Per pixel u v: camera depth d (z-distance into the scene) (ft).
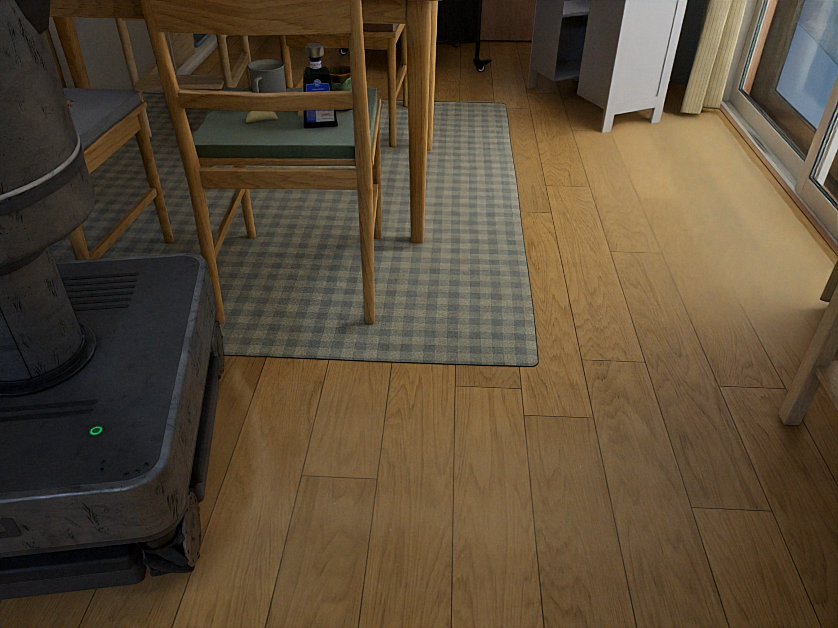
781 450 4.627
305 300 5.934
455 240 6.739
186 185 7.644
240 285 6.107
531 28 11.988
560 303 5.942
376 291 6.048
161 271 4.636
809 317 5.803
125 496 3.228
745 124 9.126
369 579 3.854
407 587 3.817
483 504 4.264
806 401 4.664
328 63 11.121
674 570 3.909
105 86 9.980
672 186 7.718
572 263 6.447
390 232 6.855
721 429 4.777
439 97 9.917
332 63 11.122
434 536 4.079
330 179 5.008
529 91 10.136
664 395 5.043
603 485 4.386
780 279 6.254
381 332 5.591
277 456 4.561
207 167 5.240
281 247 6.620
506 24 11.970
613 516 4.198
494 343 5.486
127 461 3.325
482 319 5.734
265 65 5.566
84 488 3.199
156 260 4.744
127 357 3.933
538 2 9.479
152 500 3.314
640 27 8.252
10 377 3.668
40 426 3.505
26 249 3.075
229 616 3.677
